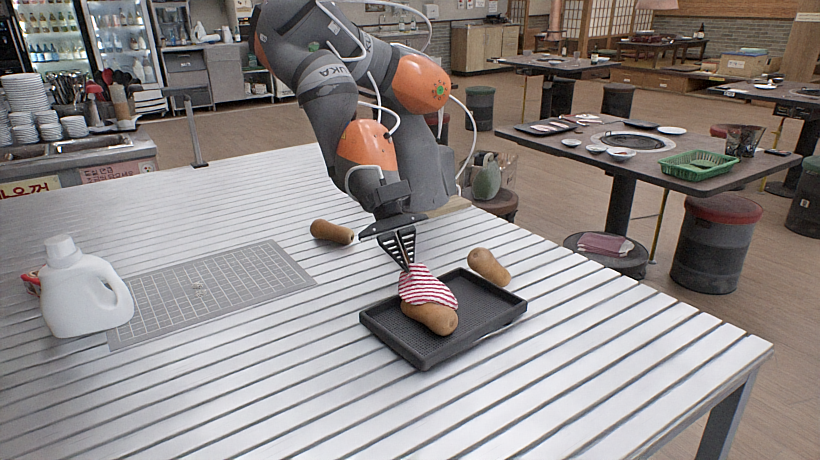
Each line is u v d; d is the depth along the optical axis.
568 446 0.771
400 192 1.006
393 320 1.049
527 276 1.228
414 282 1.037
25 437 0.811
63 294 1.005
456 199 1.641
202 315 1.105
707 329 1.024
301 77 1.136
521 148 5.031
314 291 1.188
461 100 7.283
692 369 0.920
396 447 0.777
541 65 5.143
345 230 1.383
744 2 7.939
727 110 6.332
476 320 1.042
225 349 1.001
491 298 1.115
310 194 1.766
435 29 9.043
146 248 1.412
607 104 5.582
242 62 7.491
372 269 1.276
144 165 2.402
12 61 5.648
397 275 1.247
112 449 0.785
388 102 1.494
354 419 0.829
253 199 1.732
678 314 1.073
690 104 6.694
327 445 0.783
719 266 2.516
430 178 1.549
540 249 1.353
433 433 0.799
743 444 1.746
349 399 0.870
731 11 8.121
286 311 1.116
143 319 1.097
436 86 1.396
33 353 1.010
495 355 0.977
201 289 1.203
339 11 1.221
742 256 2.510
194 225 1.546
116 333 1.053
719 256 2.495
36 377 0.940
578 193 3.903
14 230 1.543
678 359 0.944
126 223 1.572
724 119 5.915
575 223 3.408
